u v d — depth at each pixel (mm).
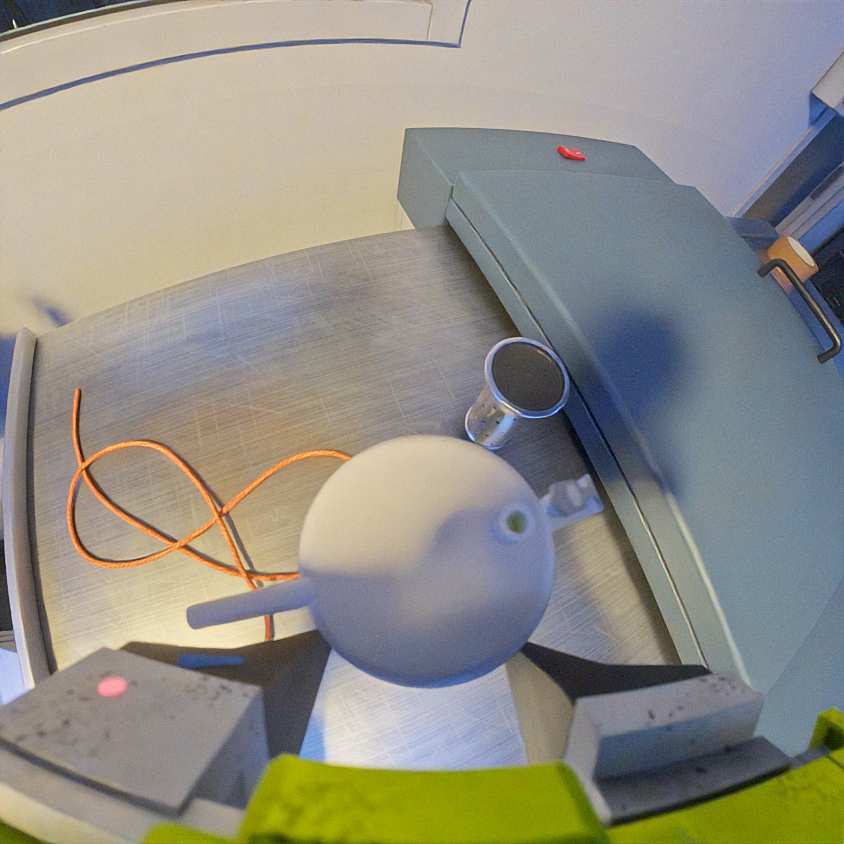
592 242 301
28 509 189
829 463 266
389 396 283
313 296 307
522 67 347
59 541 188
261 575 213
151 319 269
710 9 291
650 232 336
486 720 204
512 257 287
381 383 286
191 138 285
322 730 184
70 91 183
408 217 452
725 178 686
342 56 276
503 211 292
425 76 328
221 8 189
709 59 370
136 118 237
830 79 404
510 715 207
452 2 251
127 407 237
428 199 382
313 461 253
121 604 186
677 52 354
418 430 276
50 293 333
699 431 239
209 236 406
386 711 197
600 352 247
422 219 415
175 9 174
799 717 181
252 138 319
